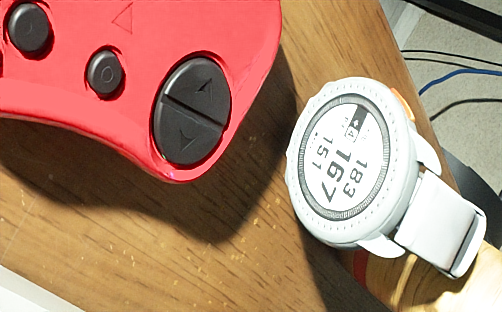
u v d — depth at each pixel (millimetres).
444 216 190
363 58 246
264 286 256
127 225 189
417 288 247
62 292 181
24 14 123
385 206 180
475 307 230
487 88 1155
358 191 187
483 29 1153
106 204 180
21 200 160
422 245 189
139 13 143
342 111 197
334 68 235
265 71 179
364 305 332
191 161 171
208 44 161
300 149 205
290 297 274
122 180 181
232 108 177
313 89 230
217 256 226
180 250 211
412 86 282
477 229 210
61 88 136
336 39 229
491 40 1187
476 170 1109
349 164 191
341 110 198
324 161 198
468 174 523
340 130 196
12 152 153
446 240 196
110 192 180
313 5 213
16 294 153
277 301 268
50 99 134
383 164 183
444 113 1186
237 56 170
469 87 1176
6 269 161
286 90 219
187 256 214
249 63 175
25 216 163
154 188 192
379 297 270
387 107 186
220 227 221
